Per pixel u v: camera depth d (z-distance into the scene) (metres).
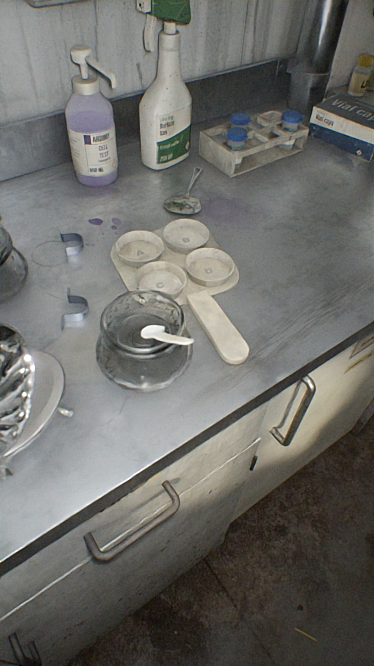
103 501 0.448
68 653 0.909
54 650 0.815
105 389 0.516
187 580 1.191
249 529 1.282
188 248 0.658
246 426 0.617
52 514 0.424
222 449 0.620
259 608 1.156
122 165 0.834
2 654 0.634
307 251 0.693
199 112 0.939
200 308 0.590
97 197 0.764
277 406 0.769
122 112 0.834
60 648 0.834
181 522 0.754
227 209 0.756
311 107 0.991
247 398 0.516
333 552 1.251
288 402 0.794
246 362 0.550
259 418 0.629
